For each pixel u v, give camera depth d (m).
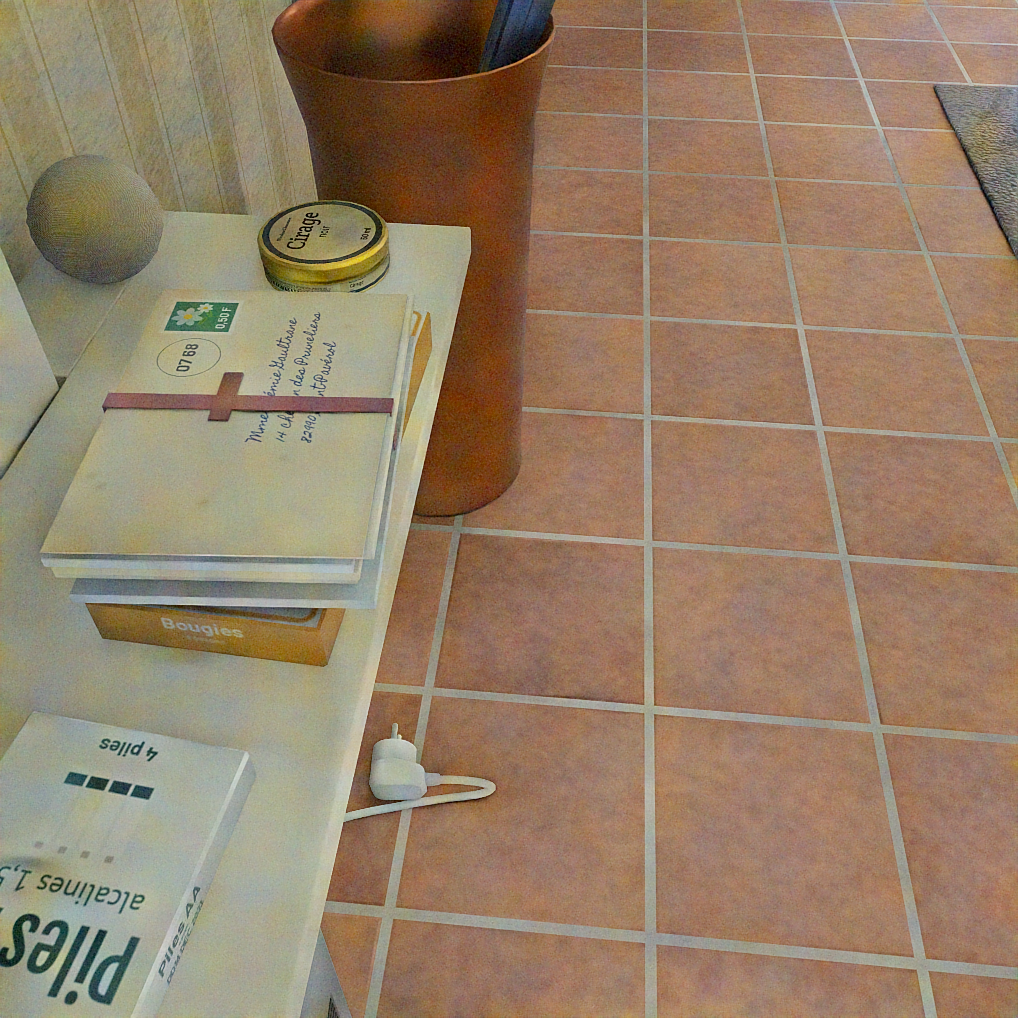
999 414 1.160
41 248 0.513
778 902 0.757
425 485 1.002
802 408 1.166
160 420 0.386
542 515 1.042
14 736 0.348
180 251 0.569
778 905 0.756
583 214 1.476
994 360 1.233
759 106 1.739
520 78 0.723
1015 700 0.885
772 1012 0.703
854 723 0.868
